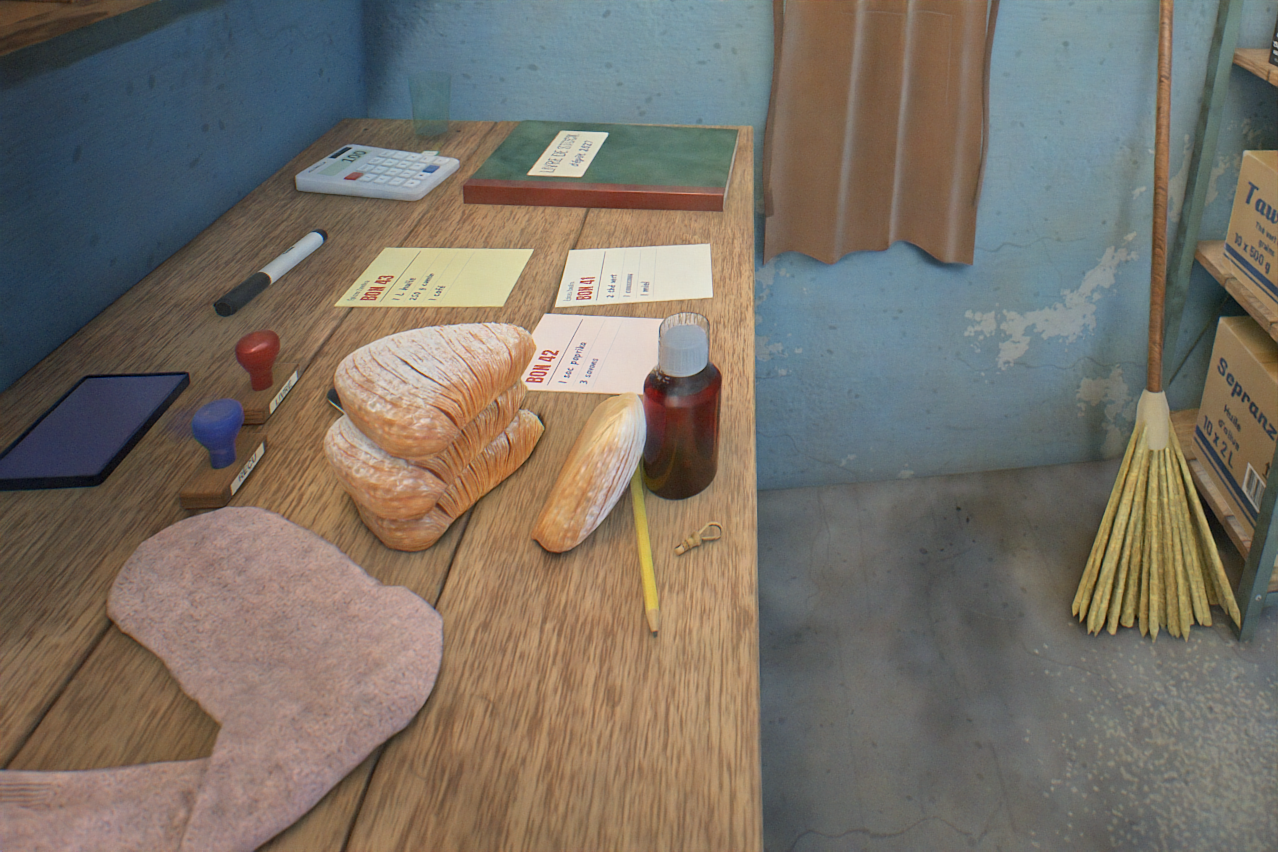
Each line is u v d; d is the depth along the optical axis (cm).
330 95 109.5
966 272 150.6
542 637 46.5
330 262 80.0
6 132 58.8
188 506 51.1
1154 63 148.8
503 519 54.0
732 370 71.4
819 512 148.7
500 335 56.3
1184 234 155.0
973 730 113.7
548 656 45.5
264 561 47.8
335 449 50.1
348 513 52.9
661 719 42.9
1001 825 102.2
